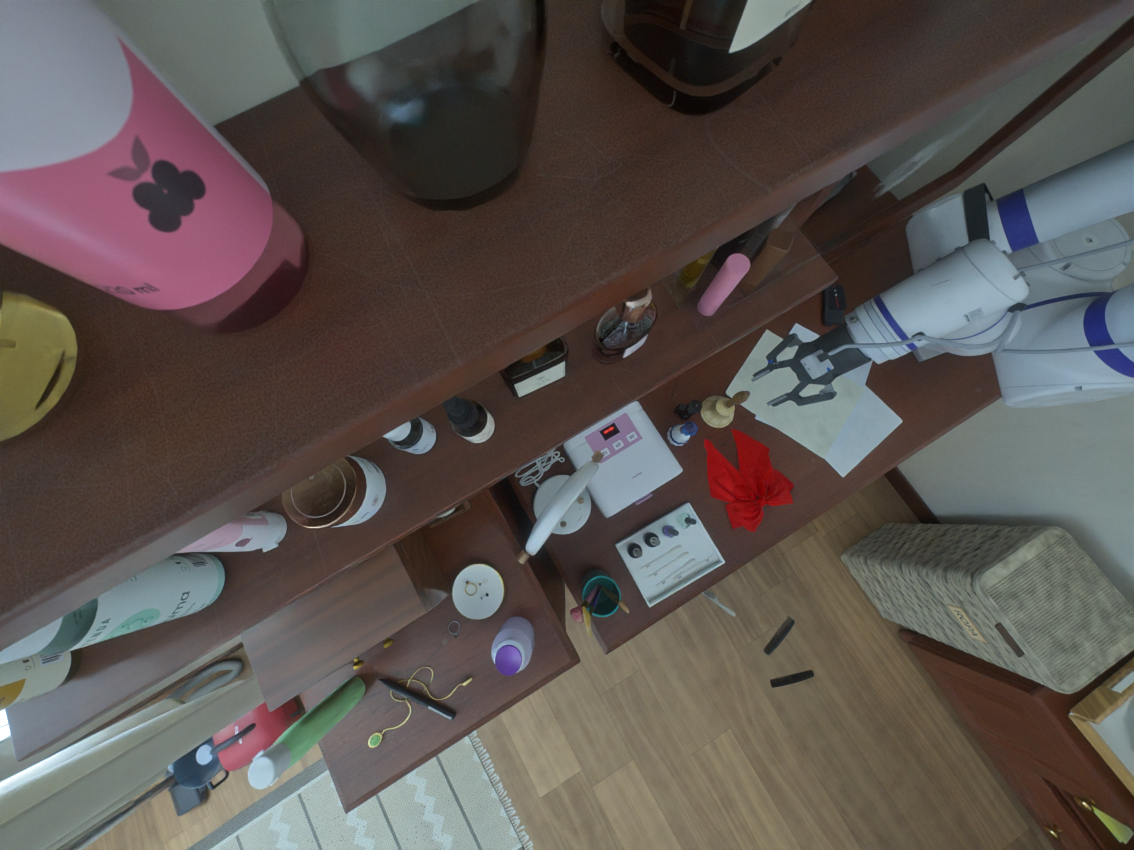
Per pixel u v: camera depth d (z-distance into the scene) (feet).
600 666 4.965
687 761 4.721
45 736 1.080
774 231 1.062
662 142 0.419
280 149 0.431
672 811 4.618
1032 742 3.721
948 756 4.659
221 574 1.136
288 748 1.528
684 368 1.257
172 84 0.262
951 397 3.061
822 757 4.692
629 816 4.619
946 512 4.823
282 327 0.385
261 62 0.423
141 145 0.232
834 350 1.844
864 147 0.425
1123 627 3.270
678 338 1.277
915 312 1.734
